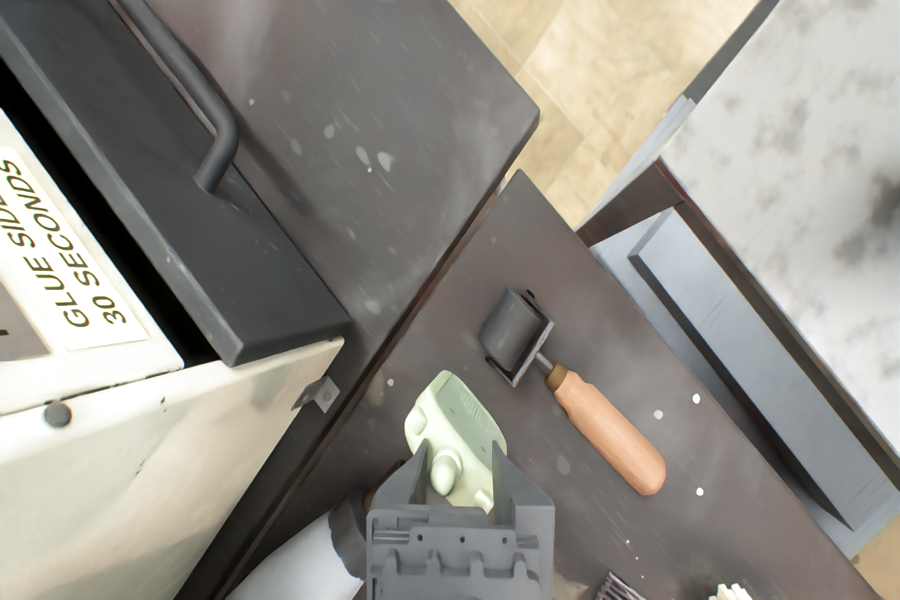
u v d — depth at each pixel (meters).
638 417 0.377
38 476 0.157
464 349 0.402
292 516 0.443
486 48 0.387
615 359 0.378
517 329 0.356
